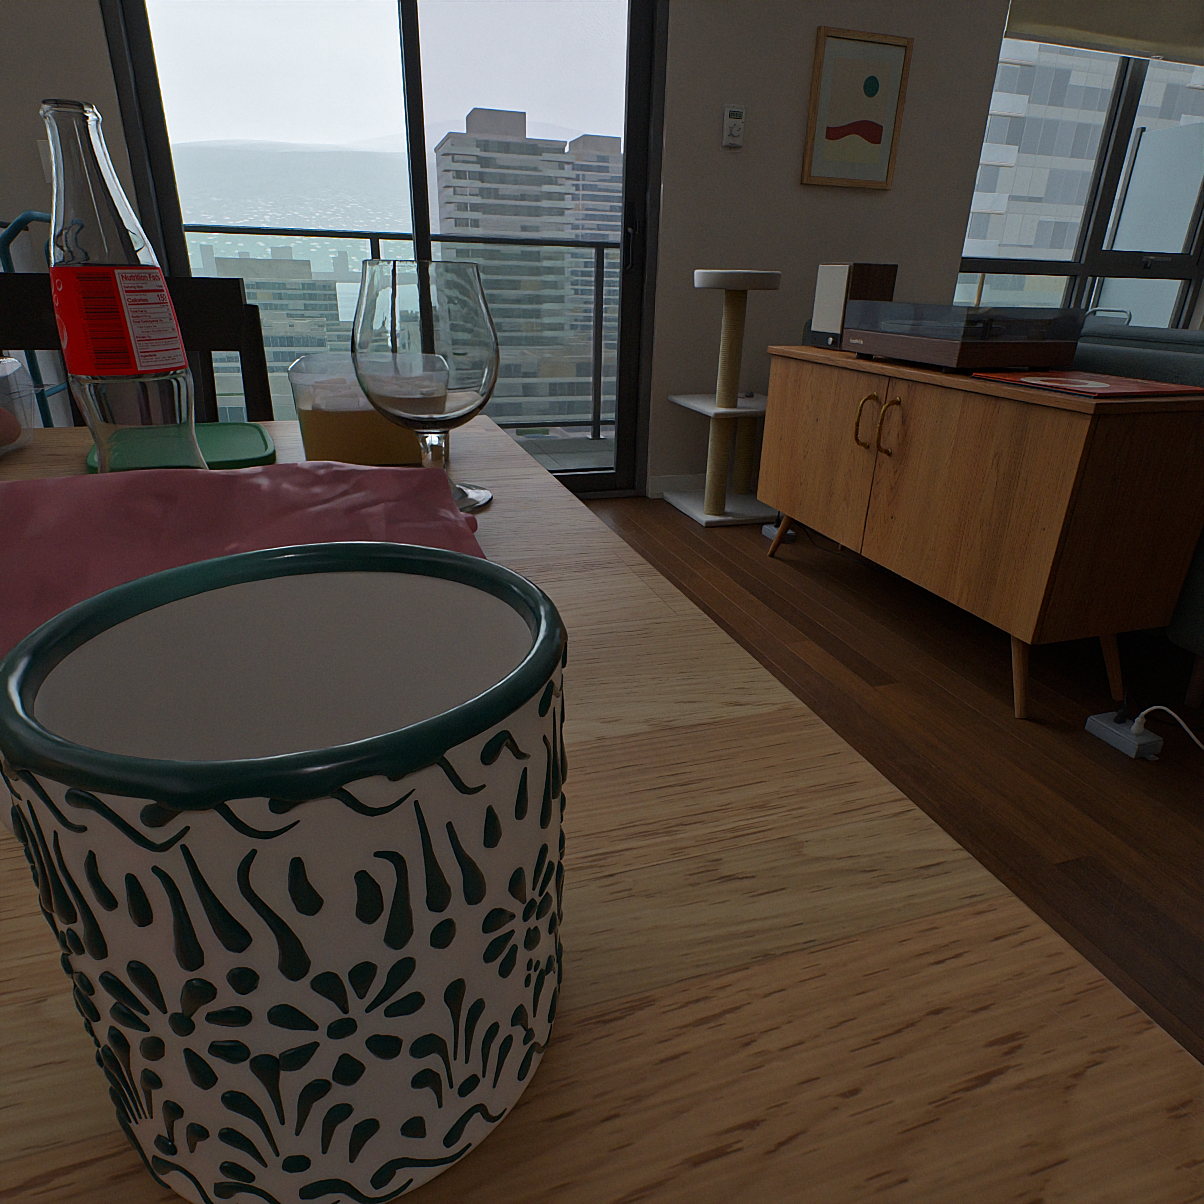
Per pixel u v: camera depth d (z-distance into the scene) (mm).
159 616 143
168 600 144
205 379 869
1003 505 1643
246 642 158
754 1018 157
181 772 88
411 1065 114
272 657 163
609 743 249
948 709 1760
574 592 367
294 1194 117
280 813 90
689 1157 132
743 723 262
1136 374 1784
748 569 2582
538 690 113
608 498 3367
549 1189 127
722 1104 141
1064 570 1560
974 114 3207
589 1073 146
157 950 98
